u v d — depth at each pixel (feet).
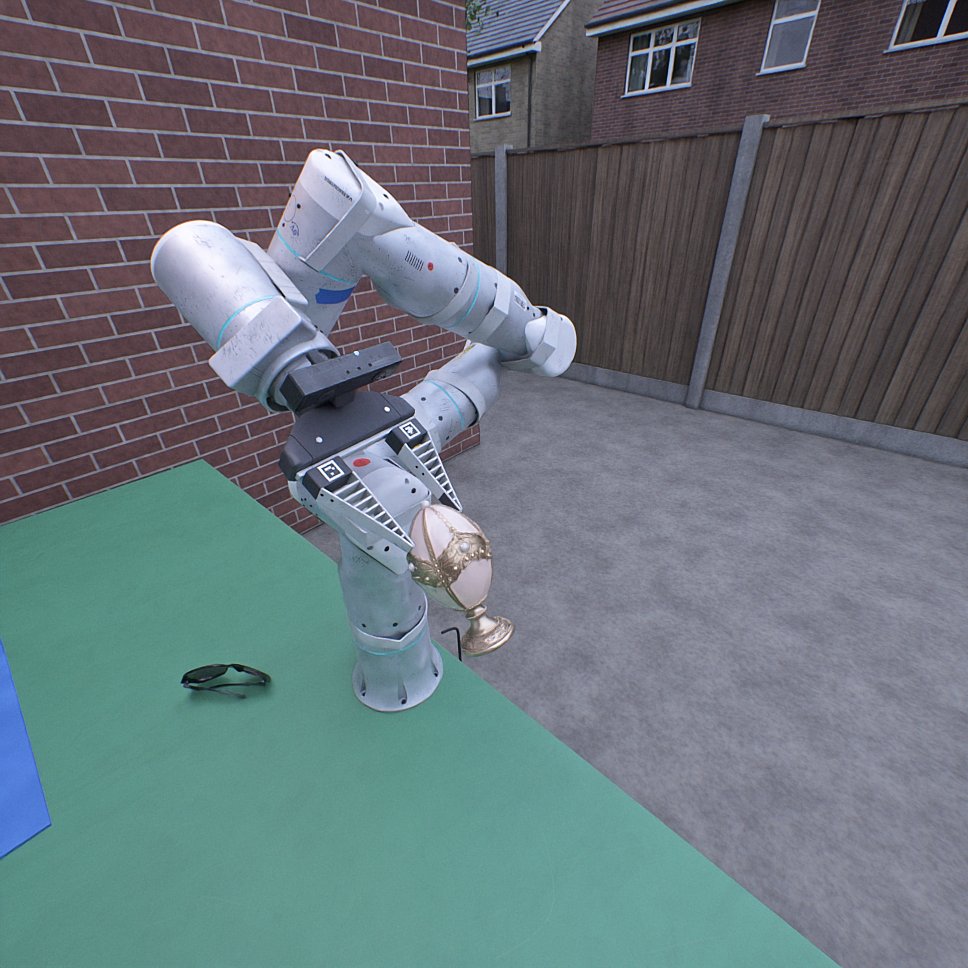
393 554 2.155
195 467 5.171
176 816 2.257
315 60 6.404
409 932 1.879
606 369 14.307
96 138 5.155
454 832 2.156
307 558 3.810
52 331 5.378
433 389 2.515
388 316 8.488
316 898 1.978
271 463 7.767
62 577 3.717
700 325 12.148
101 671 2.962
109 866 2.104
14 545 4.086
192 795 2.331
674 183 11.292
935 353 9.541
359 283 7.874
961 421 9.702
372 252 1.815
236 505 4.504
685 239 11.607
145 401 6.222
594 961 1.796
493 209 14.750
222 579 3.633
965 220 8.630
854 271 9.830
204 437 6.887
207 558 3.851
